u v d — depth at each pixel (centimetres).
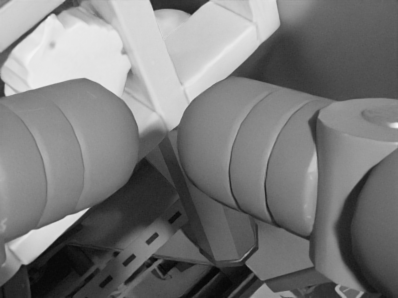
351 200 8.5
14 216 9.2
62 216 10.2
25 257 19.7
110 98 10.7
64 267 302.8
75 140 9.8
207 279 351.7
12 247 19.3
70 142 9.8
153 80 20.0
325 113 9.1
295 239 36.8
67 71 18.0
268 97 10.1
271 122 9.6
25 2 15.8
